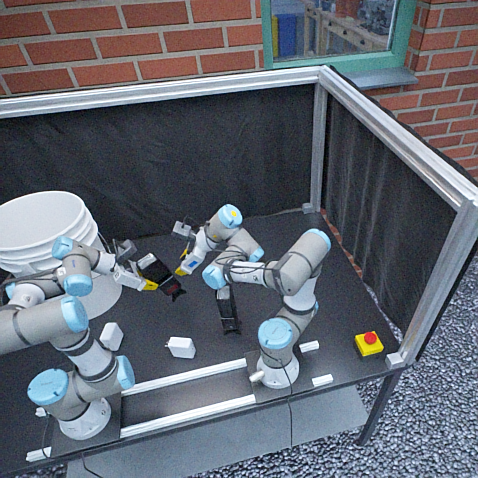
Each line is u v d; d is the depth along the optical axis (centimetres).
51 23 107.2
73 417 85.4
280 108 128.5
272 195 154.1
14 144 113.3
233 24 120.1
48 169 121.8
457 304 231.2
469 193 64.5
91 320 121.5
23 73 114.1
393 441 172.5
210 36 120.8
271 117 129.4
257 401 97.7
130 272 98.6
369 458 167.4
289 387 100.4
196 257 94.0
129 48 117.0
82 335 69.9
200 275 135.5
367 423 151.1
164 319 121.2
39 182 124.0
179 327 118.8
